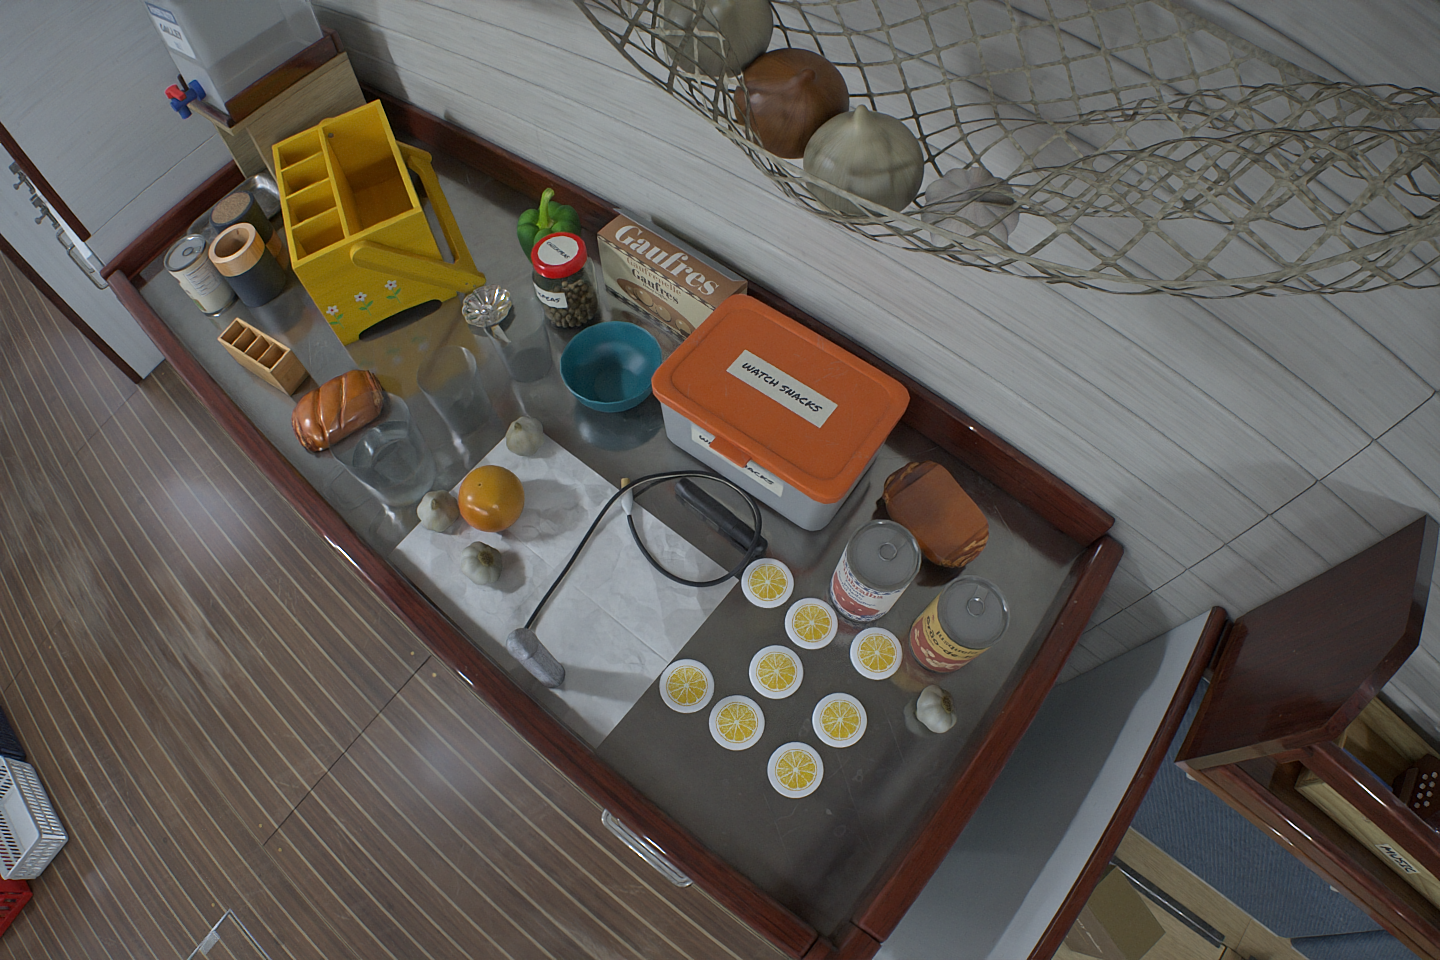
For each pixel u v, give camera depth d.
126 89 0.835
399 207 1.013
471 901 1.441
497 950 1.399
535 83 0.829
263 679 1.638
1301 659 0.524
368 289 0.874
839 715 0.726
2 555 1.776
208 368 0.928
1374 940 0.764
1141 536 0.737
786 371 0.769
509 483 0.774
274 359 0.881
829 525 0.818
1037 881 0.692
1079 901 0.594
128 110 0.860
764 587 0.783
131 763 1.536
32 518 1.829
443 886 1.453
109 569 1.758
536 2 0.704
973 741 0.717
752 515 0.824
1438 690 0.531
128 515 1.828
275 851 1.468
